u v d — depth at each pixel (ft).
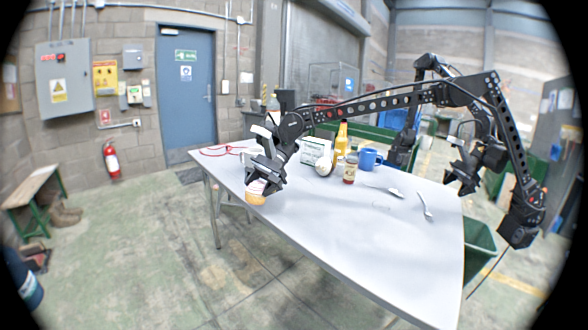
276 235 4.503
